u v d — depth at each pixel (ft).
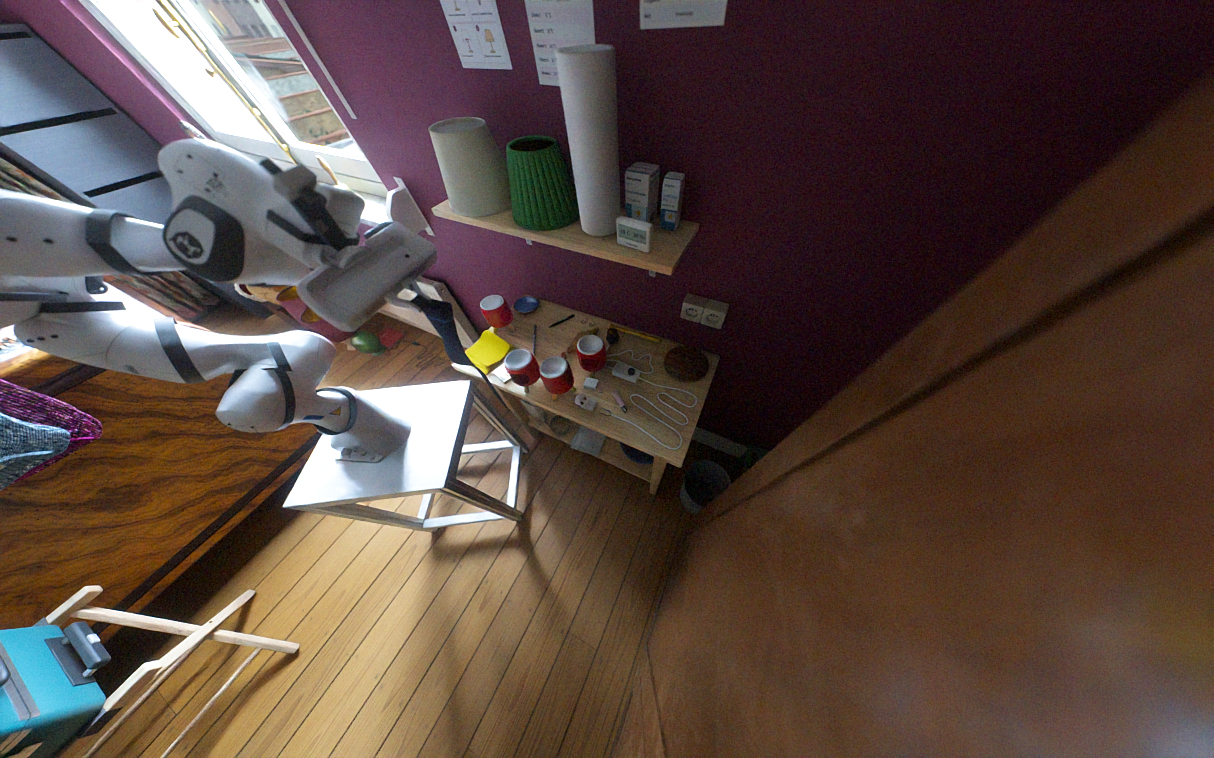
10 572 2.688
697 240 2.423
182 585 4.198
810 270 2.219
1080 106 1.236
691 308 2.884
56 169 4.786
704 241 2.404
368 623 3.899
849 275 2.128
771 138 1.736
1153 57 1.097
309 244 1.309
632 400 3.026
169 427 3.236
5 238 1.139
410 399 3.254
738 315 2.828
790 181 1.855
